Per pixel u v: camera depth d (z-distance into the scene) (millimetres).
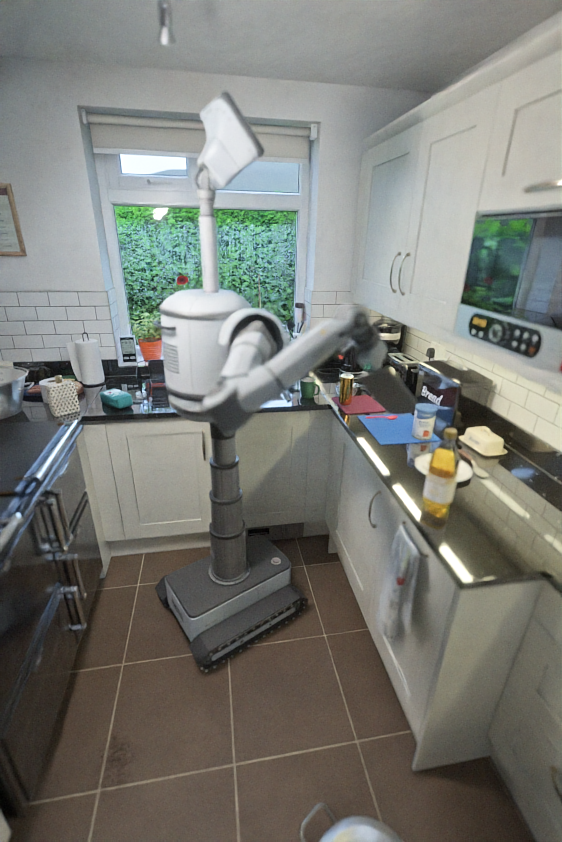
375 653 1840
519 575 1057
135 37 1631
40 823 1290
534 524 1246
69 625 1625
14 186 2026
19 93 1888
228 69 1926
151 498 2200
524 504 1340
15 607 1200
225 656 1799
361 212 2264
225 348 1350
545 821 1161
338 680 1726
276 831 1283
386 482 1465
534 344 1103
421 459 1573
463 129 1351
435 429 1858
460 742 1405
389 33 1558
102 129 2058
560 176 996
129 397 2004
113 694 1655
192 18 1479
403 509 1341
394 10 1401
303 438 2202
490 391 1824
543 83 1030
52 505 1388
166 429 2046
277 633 1923
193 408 1425
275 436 2176
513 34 1547
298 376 956
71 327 2325
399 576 1331
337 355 1089
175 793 1365
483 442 1639
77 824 1289
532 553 1130
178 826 1289
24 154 1981
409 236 1747
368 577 1772
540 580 1120
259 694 1665
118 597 2097
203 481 2204
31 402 2063
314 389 2167
